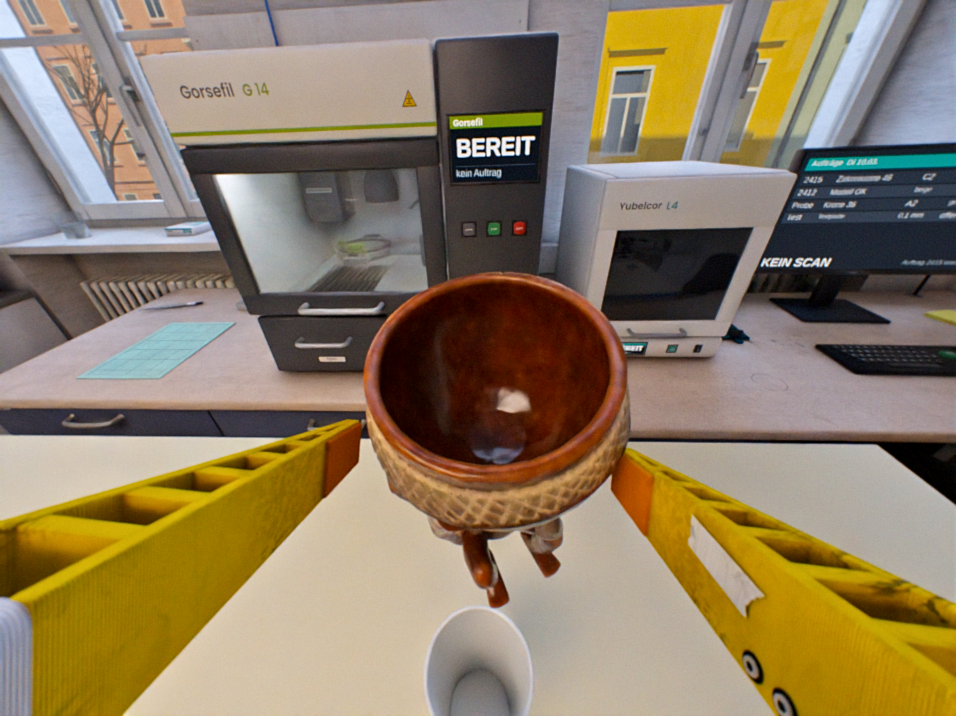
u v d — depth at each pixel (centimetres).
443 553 47.8
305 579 45.6
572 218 93.6
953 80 100.7
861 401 74.4
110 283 146.6
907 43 111.6
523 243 60.1
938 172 87.1
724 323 82.8
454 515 8.4
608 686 35.8
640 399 77.4
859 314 105.9
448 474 7.4
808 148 87.8
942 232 94.0
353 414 78.1
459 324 13.4
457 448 13.4
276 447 7.6
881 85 118.0
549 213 116.4
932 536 47.6
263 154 54.5
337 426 9.7
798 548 5.3
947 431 66.5
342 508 54.3
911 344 92.8
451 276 64.2
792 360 88.4
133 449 66.8
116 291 148.4
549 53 46.1
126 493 5.0
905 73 112.1
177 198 147.1
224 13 92.8
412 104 49.9
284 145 54.0
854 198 92.2
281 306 69.6
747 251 73.3
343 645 39.5
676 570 6.7
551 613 41.4
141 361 89.1
